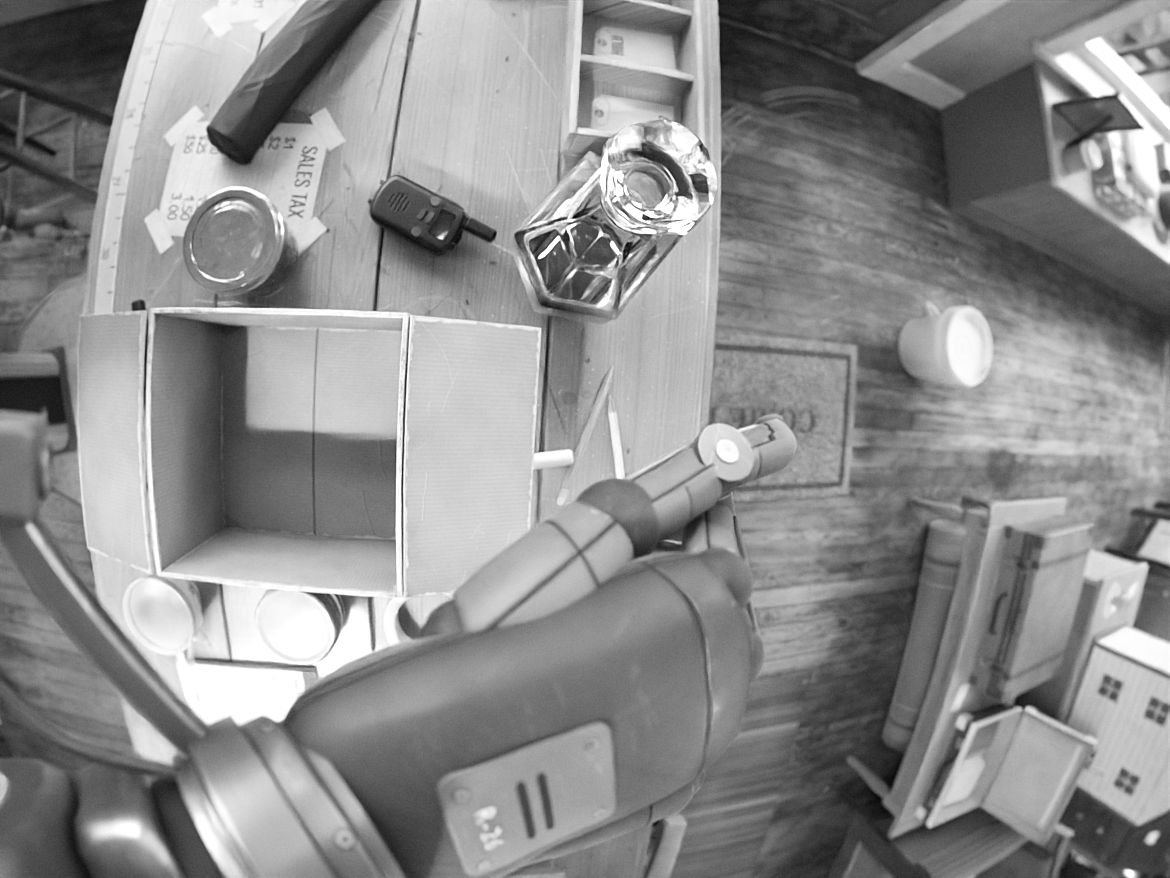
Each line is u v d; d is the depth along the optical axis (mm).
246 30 404
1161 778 837
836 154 1528
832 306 1570
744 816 1731
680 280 515
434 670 104
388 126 447
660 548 211
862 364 1612
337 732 92
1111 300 1941
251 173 426
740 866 1773
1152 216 1307
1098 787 1045
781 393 1549
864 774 1675
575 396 507
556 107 475
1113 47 1309
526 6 457
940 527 1671
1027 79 1180
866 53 1426
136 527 321
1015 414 1806
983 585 1298
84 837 52
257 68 370
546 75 470
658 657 115
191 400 381
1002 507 1281
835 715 1758
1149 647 1102
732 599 130
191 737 80
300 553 416
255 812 70
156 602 429
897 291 1618
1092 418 1960
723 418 1520
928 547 1697
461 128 461
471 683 102
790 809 1784
